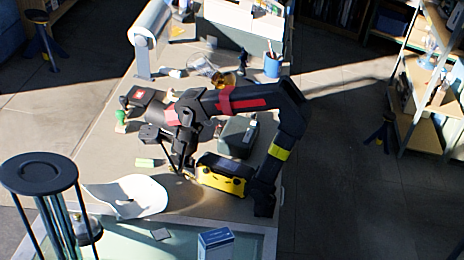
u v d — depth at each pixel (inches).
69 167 22.92
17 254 34.27
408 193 119.97
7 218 71.25
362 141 128.84
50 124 88.41
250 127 52.84
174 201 43.79
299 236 93.51
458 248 85.74
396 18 182.72
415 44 181.31
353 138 128.42
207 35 66.06
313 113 129.41
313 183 107.37
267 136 56.95
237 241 46.89
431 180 128.99
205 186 46.78
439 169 135.12
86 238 36.40
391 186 119.16
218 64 64.32
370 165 122.20
